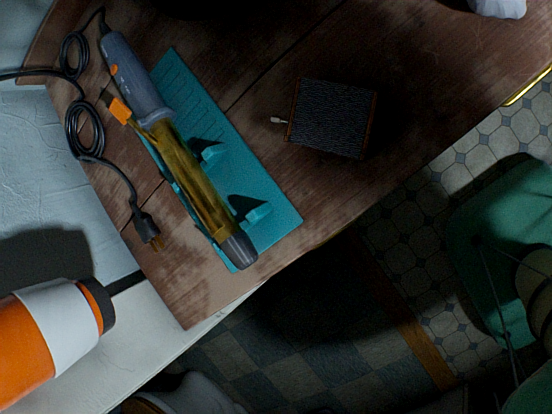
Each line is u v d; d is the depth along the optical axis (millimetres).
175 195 381
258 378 1504
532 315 611
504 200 824
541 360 973
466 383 1115
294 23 291
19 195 359
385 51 267
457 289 1083
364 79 280
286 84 307
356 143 257
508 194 822
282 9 292
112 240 448
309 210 324
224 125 335
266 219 338
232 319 1481
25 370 189
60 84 437
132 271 445
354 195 304
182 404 1392
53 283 261
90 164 433
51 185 410
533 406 279
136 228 394
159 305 422
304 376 1402
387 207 1131
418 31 251
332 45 283
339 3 272
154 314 408
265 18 300
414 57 259
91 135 422
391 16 257
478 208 886
